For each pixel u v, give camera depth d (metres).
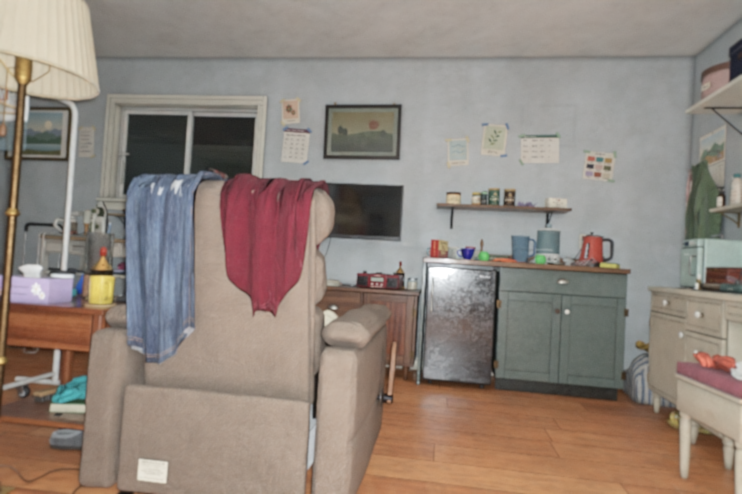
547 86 3.600
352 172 3.782
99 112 4.103
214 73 3.972
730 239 2.913
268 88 3.903
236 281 1.331
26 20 1.233
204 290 1.398
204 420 1.380
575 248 3.531
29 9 1.242
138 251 1.365
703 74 2.769
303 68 3.868
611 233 3.501
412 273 3.689
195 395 1.389
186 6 3.169
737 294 2.021
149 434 1.403
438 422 2.446
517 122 3.621
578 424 2.553
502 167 3.624
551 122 3.587
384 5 3.008
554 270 3.096
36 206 4.154
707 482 1.924
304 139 3.844
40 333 1.636
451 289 3.165
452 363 3.148
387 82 3.769
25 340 1.643
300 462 1.339
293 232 1.279
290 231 1.272
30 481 1.605
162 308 1.354
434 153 3.698
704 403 1.810
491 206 3.409
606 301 3.046
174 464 1.389
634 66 3.520
